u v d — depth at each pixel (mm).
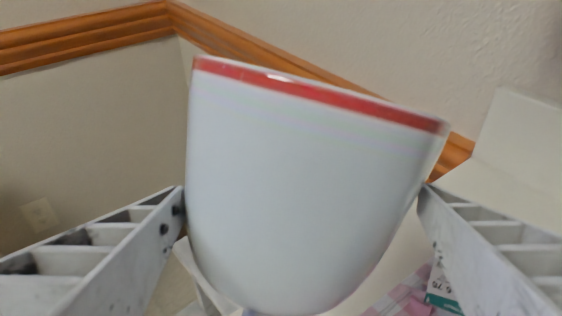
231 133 85
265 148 82
